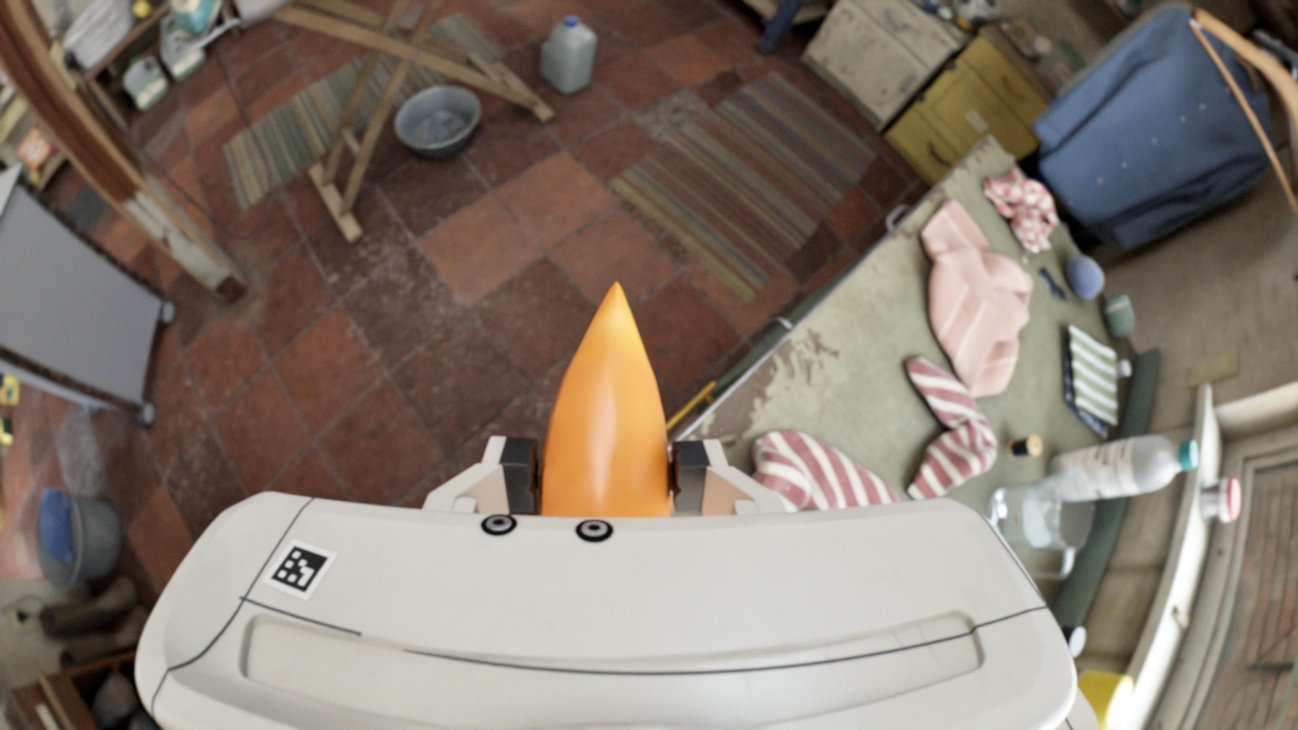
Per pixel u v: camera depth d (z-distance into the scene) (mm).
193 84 1132
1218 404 494
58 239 402
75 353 523
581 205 1487
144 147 1007
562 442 142
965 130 1659
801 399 501
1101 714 255
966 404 540
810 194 1752
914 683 71
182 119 1097
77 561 499
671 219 1556
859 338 542
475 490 122
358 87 1026
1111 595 474
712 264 1554
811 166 1796
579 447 139
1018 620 80
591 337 158
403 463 1156
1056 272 717
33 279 329
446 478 1182
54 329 431
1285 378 358
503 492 135
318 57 1348
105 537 661
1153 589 412
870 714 64
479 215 1386
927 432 537
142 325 824
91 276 562
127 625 630
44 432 632
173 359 966
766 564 96
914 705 65
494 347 1307
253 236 1143
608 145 1574
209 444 966
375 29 1450
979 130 1610
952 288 564
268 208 1177
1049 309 680
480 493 125
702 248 1559
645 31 1787
